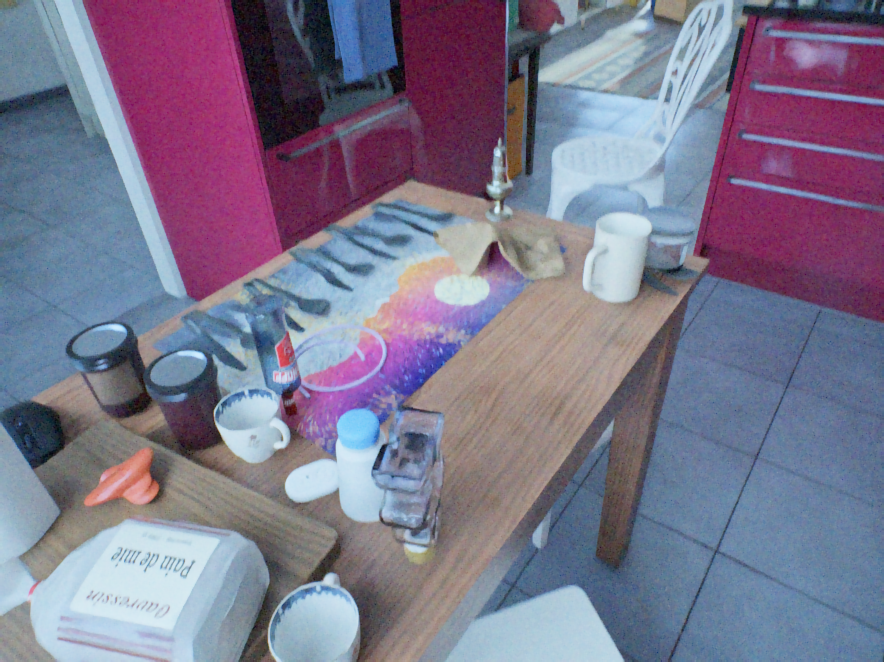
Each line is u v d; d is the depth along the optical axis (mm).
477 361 798
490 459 669
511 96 2798
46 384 1990
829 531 1443
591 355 797
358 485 585
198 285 2255
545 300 899
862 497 1512
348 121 1852
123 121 1966
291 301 926
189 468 645
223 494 617
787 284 2142
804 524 1460
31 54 4351
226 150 1712
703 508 1507
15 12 4199
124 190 3177
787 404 1769
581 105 3893
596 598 1339
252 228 1841
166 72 1690
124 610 430
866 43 1639
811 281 2089
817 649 1236
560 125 3632
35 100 4455
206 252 2088
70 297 2396
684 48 4824
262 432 644
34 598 492
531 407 728
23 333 2219
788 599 1319
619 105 3860
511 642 825
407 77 1999
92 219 2927
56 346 2149
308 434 709
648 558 1409
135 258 2612
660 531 1462
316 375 787
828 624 1274
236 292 955
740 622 1285
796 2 1711
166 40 1616
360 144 1926
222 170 1775
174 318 907
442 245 1036
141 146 1978
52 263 2611
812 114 1792
